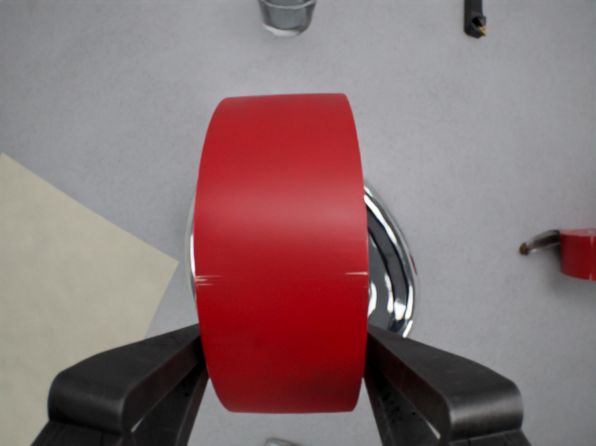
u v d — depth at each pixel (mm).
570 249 350
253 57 387
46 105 375
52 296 382
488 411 64
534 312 414
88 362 75
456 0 398
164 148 385
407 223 401
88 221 382
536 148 408
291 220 103
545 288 414
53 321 382
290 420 400
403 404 105
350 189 105
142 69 381
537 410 420
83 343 385
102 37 376
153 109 383
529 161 408
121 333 388
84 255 383
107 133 381
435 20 397
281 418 400
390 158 398
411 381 84
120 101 381
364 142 396
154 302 389
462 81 400
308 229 102
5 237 376
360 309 102
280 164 109
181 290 390
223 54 385
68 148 379
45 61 373
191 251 332
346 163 108
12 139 373
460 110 401
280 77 390
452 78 400
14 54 370
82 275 383
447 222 403
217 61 385
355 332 104
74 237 382
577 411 424
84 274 384
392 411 103
